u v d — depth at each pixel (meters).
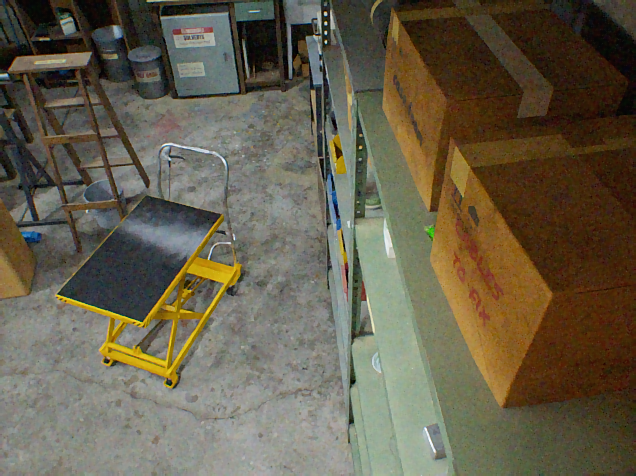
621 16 1.021
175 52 4.441
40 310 3.147
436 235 0.859
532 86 0.847
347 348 2.133
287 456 2.519
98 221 3.589
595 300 0.570
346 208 2.001
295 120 4.485
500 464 0.674
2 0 4.627
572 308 0.575
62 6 4.776
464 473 0.668
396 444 1.125
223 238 3.533
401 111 1.098
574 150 0.714
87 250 3.480
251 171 4.020
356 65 1.395
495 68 0.892
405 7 1.073
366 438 1.734
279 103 4.674
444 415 0.721
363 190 1.520
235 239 3.231
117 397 2.748
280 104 4.663
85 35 4.652
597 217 0.625
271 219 3.651
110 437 2.600
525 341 0.613
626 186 0.662
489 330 0.708
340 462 2.495
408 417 1.151
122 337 3.004
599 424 0.708
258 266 3.355
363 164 1.456
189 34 4.349
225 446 2.558
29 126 4.500
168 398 2.738
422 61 0.915
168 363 2.690
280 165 4.064
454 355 0.785
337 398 2.720
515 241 0.604
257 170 4.027
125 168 4.075
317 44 3.708
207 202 3.785
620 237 0.602
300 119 4.494
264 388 2.767
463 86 0.856
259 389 2.764
